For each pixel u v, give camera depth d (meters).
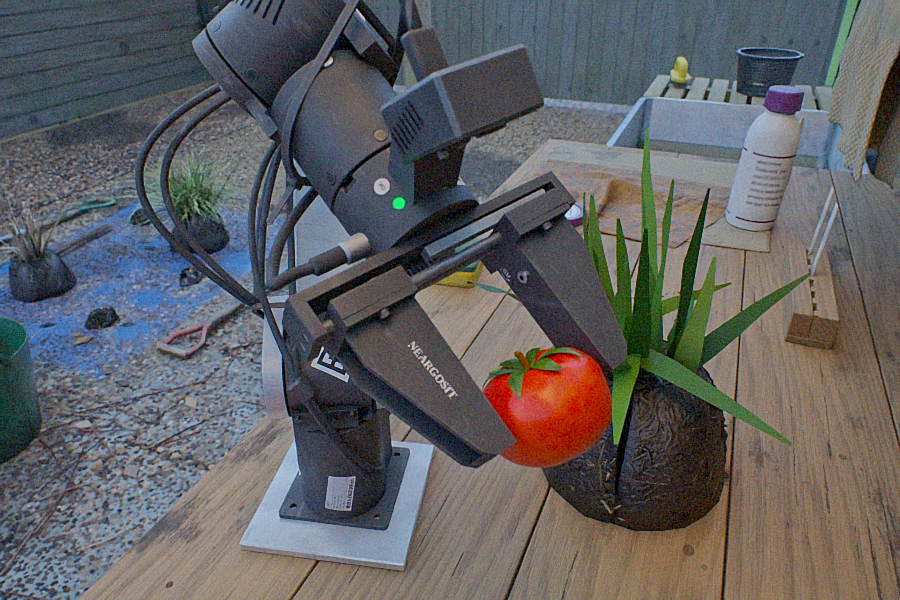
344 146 0.279
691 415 0.500
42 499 1.662
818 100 2.077
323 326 0.255
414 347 0.258
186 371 2.147
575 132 4.627
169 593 0.471
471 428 0.250
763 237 0.997
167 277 2.724
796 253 0.862
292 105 0.287
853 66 0.900
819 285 0.785
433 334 0.263
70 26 4.760
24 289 2.524
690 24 4.718
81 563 1.500
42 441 1.849
